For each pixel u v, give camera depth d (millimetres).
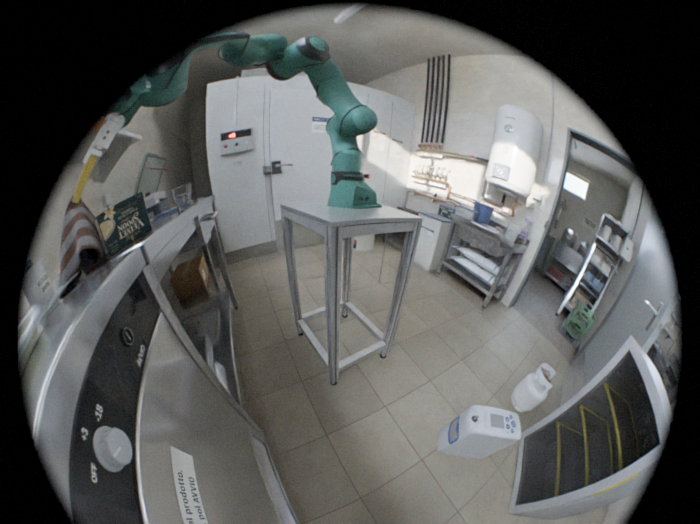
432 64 643
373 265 2067
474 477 695
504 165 852
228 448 327
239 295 1591
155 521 64
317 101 1074
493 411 622
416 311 1542
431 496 657
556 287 2693
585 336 1241
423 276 1986
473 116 960
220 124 890
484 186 1363
